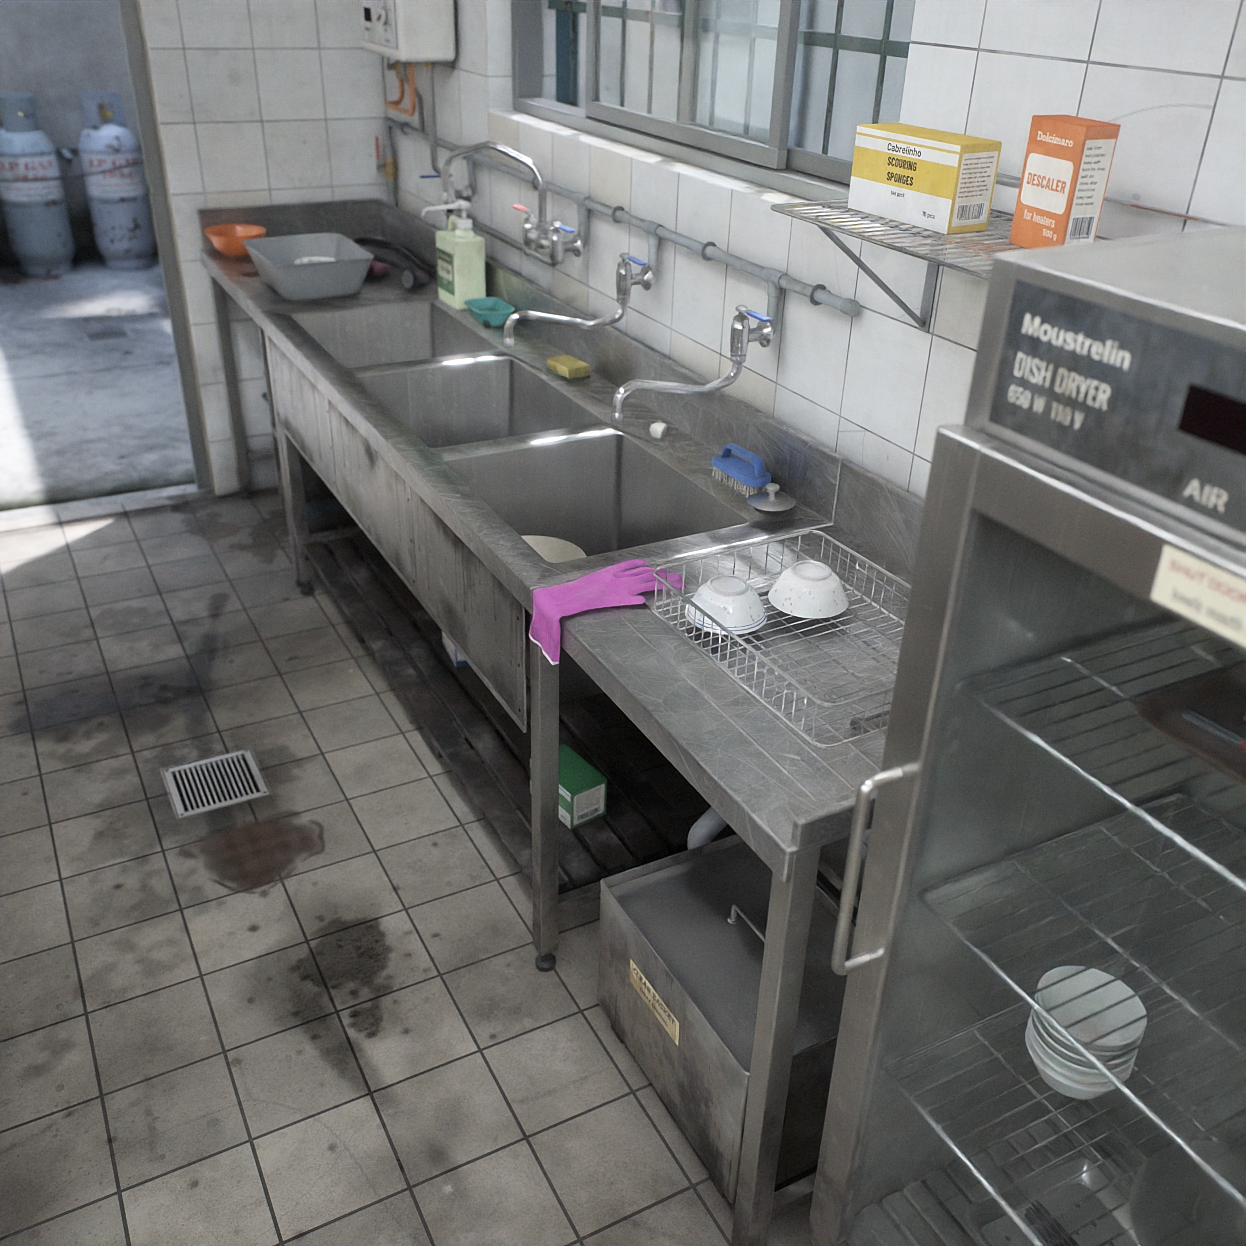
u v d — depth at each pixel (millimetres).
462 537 2138
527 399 2905
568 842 2394
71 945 2352
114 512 4082
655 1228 1870
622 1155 1979
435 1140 1994
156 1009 2219
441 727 2730
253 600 3575
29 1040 2153
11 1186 1907
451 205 3165
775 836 1382
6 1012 2206
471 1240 1845
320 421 2900
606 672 1704
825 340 2147
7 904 2446
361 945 2370
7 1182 1913
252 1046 2151
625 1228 1868
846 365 2110
